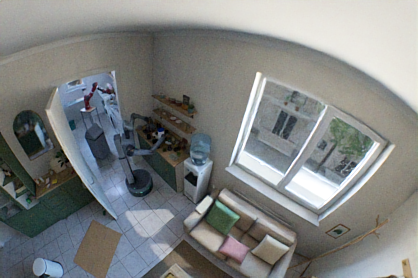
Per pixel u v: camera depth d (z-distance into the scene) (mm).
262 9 392
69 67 1036
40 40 385
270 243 1332
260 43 1050
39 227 787
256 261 1356
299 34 561
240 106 1467
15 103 494
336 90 840
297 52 903
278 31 662
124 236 1579
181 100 2019
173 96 2101
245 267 1280
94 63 1322
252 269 1258
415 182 432
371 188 823
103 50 1332
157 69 2098
